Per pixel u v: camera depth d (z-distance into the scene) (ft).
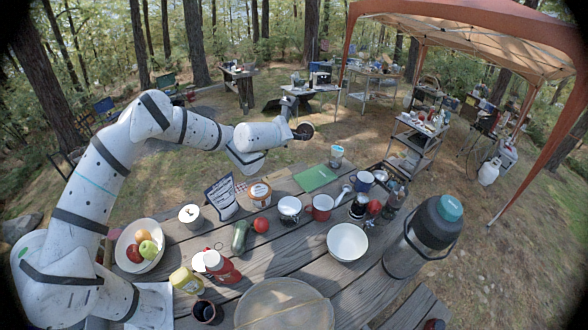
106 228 0.689
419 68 12.754
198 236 2.052
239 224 2.064
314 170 3.072
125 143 0.802
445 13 3.560
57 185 5.119
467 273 3.310
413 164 6.467
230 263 1.428
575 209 3.835
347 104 12.849
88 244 0.535
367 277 1.710
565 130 1.696
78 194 0.526
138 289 1.068
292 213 2.043
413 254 1.332
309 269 1.819
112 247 1.626
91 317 0.741
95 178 0.619
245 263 1.841
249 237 2.114
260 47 30.350
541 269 2.462
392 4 5.003
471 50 7.951
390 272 1.659
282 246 2.041
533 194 5.357
